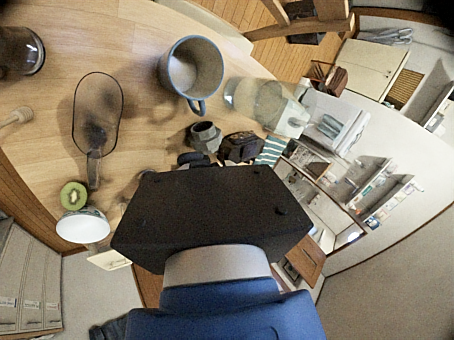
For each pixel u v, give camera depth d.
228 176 0.086
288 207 0.063
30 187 0.119
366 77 0.792
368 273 0.968
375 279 0.806
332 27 0.137
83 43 0.067
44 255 0.607
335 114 0.971
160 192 0.075
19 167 0.092
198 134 0.226
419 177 0.609
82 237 0.221
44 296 0.441
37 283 0.432
